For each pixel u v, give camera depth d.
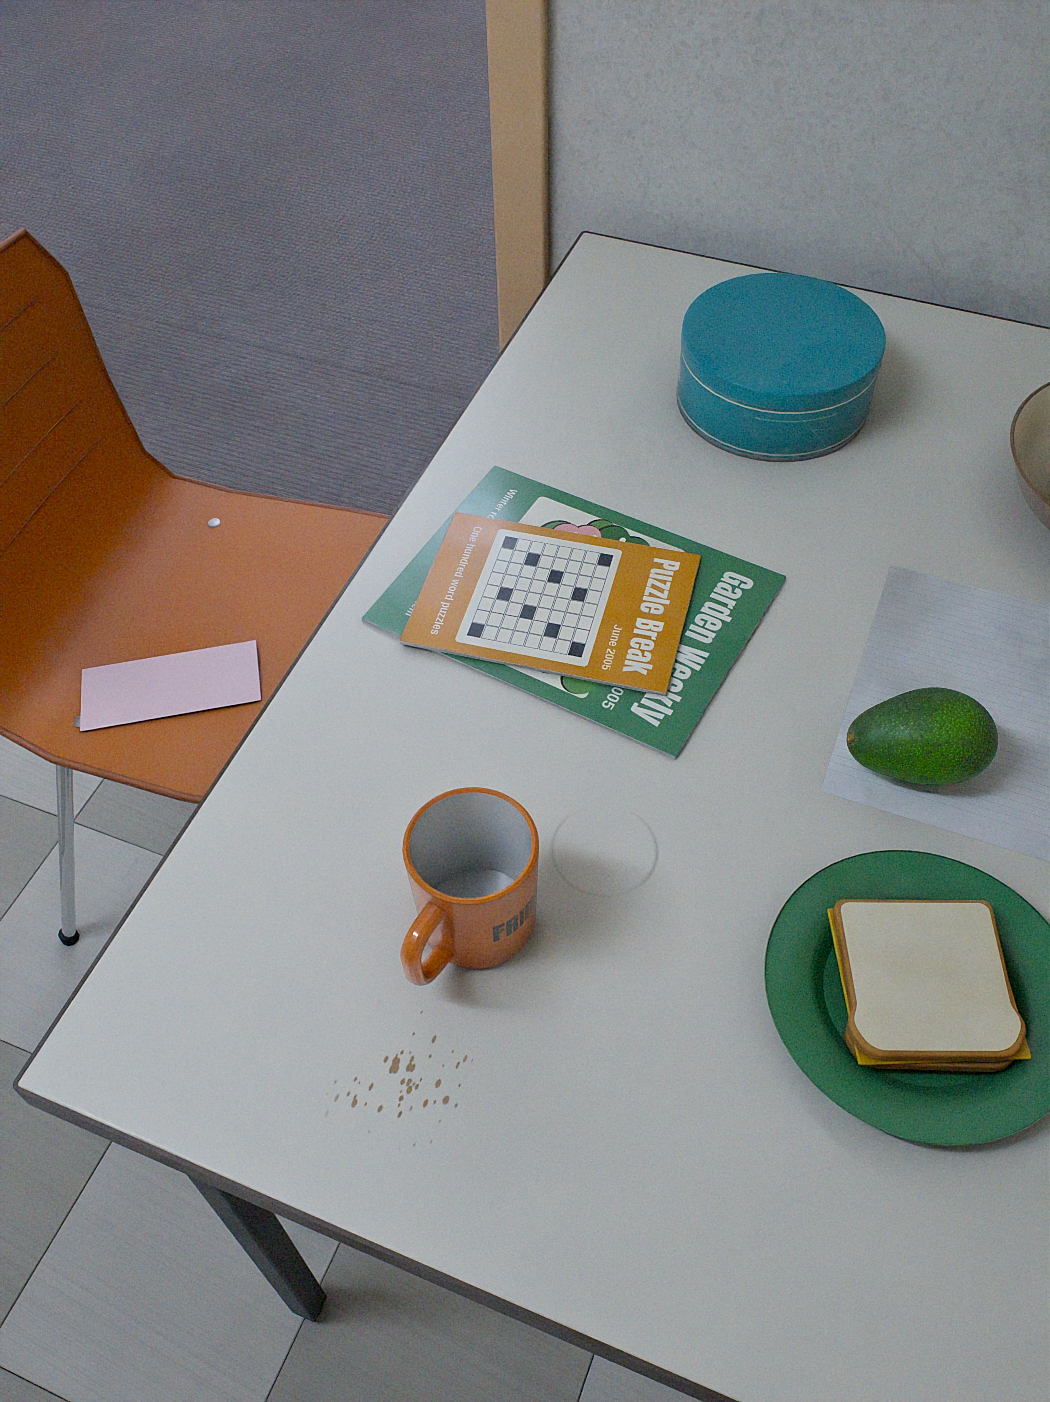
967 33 1.068
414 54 3.143
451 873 0.829
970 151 1.141
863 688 0.930
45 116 2.983
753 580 0.995
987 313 1.253
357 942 0.809
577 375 1.165
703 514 1.048
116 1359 1.327
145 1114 0.742
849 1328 0.664
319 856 0.849
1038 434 1.058
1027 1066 0.738
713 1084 0.747
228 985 0.792
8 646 1.281
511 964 0.798
